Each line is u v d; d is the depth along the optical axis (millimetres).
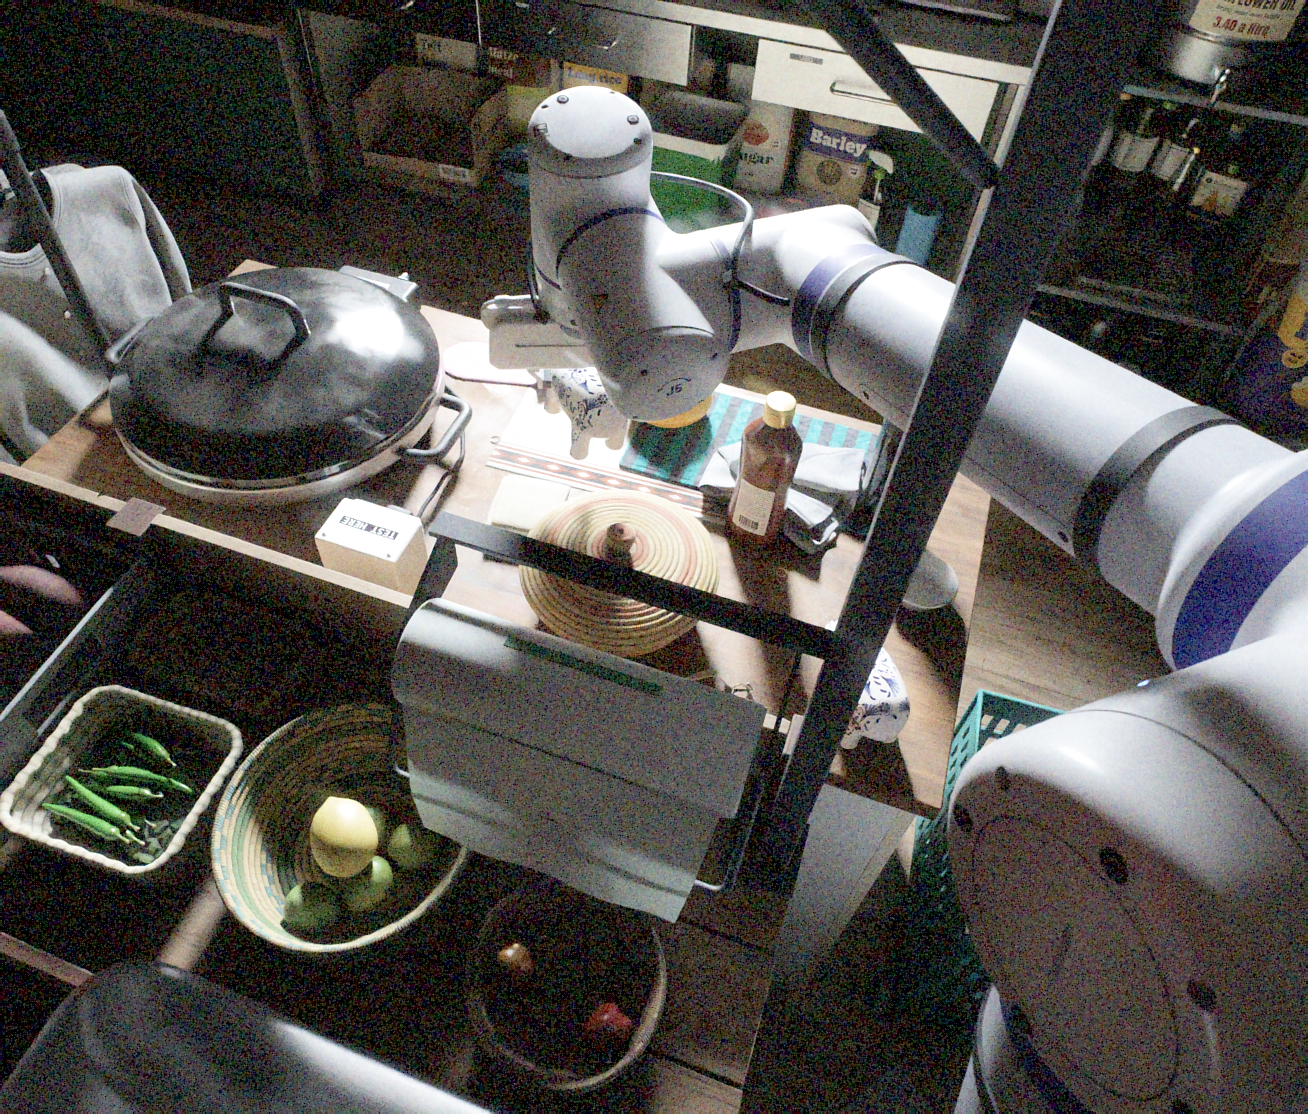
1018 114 379
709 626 1103
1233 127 2323
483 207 2710
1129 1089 285
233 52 2682
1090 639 2117
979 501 1244
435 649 692
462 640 694
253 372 1139
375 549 1031
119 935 884
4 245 1257
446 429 1297
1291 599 378
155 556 1027
